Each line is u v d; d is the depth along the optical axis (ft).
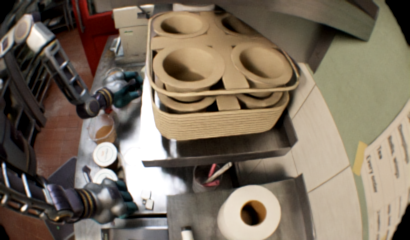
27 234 3.786
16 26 1.188
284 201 1.188
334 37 0.798
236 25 1.311
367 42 0.570
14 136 1.987
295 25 0.846
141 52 3.709
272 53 1.054
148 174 2.753
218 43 1.044
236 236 0.882
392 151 0.469
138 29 3.263
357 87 0.703
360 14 0.452
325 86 0.950
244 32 1.332
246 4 0.479
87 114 2.186
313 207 1.053
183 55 1.033
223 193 1.201
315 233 0.982
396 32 0.325
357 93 0.708
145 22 3.168
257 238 0.878
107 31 4.791
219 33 1.102
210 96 1.035
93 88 3.496
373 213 0.525
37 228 4.112
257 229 0.904
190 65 1.087
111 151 2.439
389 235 0.319
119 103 2.701
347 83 0.771
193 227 1.076
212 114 0.983
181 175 2.791
